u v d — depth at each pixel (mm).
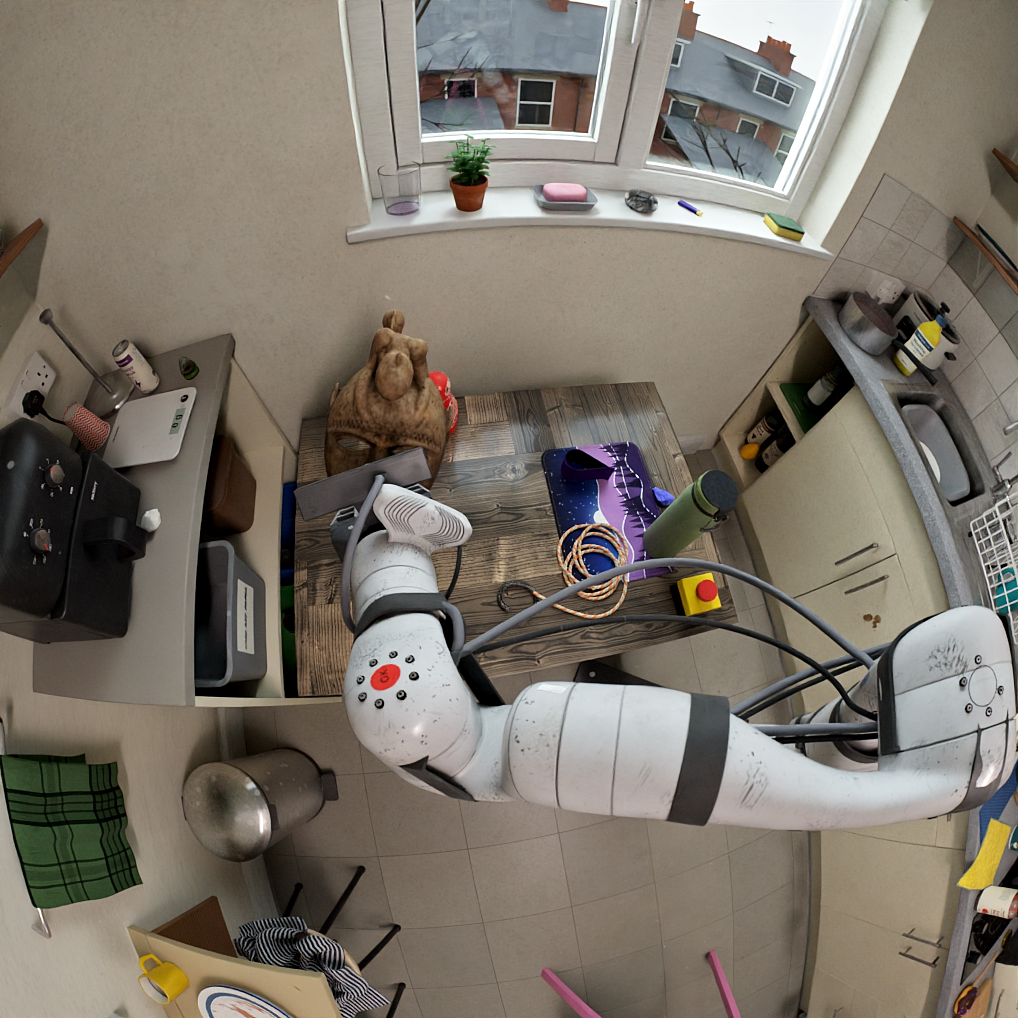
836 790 119
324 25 304
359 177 572
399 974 880
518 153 670
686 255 812
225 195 525
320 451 871
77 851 350
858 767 220
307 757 1202
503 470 861
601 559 785
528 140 644
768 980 746
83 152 310
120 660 505
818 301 910
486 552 789
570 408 930
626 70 495
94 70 187
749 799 134
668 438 906
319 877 1039
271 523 1081
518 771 179
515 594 758
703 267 845
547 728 182
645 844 1117
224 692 891
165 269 609
